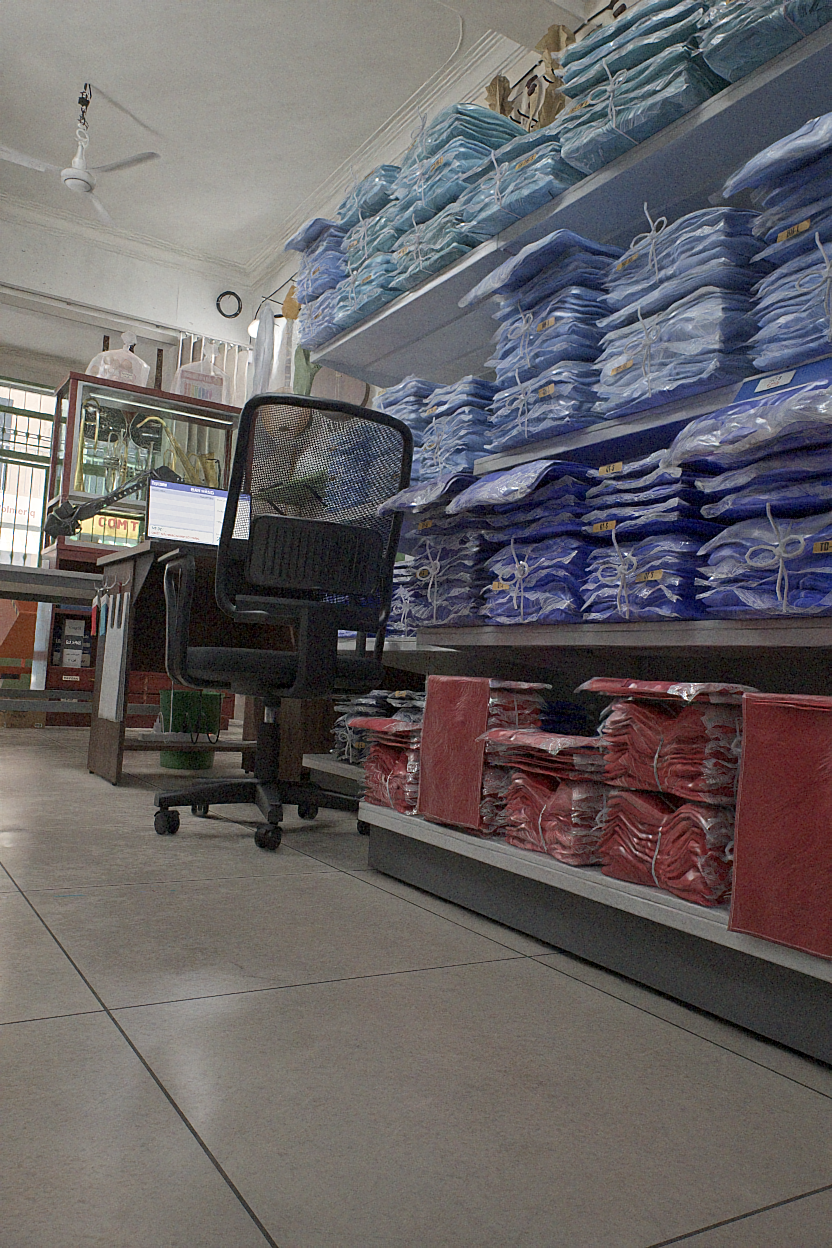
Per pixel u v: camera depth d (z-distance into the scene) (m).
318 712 3.211
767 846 1.059
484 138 2.258
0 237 6.690
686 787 1.185
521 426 1.884
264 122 5.543
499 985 1.239
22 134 5.853
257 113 5.460
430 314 2.576
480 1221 0.699
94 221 6.905
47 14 4.762
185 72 5.135
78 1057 0.940
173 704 3.562
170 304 7.306
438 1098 0.896
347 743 2.666
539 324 1.830
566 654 2.184
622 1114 0.888
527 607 1.616
